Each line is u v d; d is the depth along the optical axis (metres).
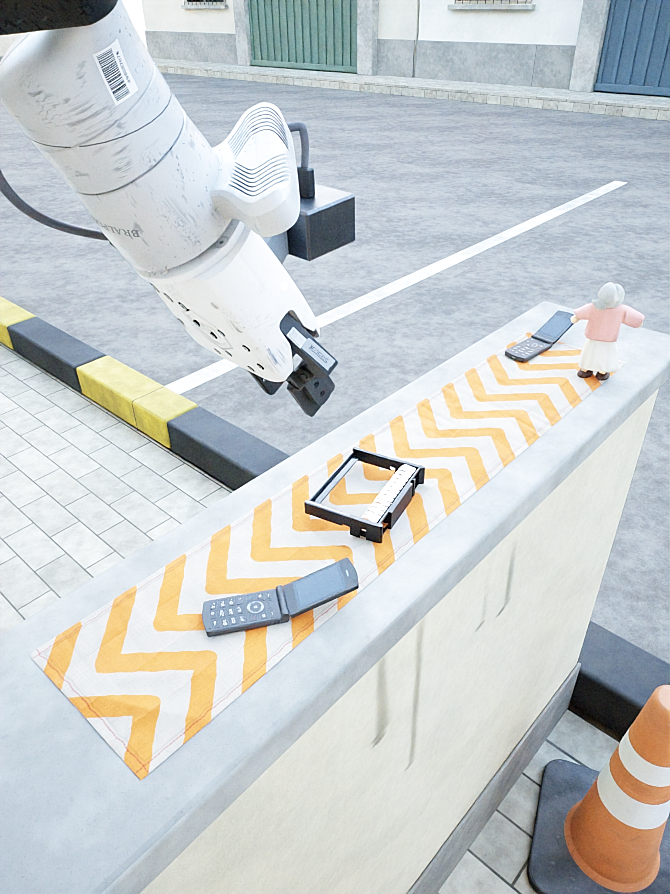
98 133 0.298
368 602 0.580
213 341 0.445
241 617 0.558
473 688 0.893
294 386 0.476
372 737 0.685
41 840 0.424
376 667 0.624
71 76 0.280
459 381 0.893
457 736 0.926
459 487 0.707
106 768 0.462
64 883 0.403
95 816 0.435
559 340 0.989
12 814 0.438
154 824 0.430
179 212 0.339
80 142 0.300
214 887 0.549
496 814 1.305
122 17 0.284
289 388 0.479
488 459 0.747
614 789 1.096
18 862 0.414
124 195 0.325
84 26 0.268
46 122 0.293
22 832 0.428
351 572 0.568
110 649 0.544
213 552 0.635
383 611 0.572
